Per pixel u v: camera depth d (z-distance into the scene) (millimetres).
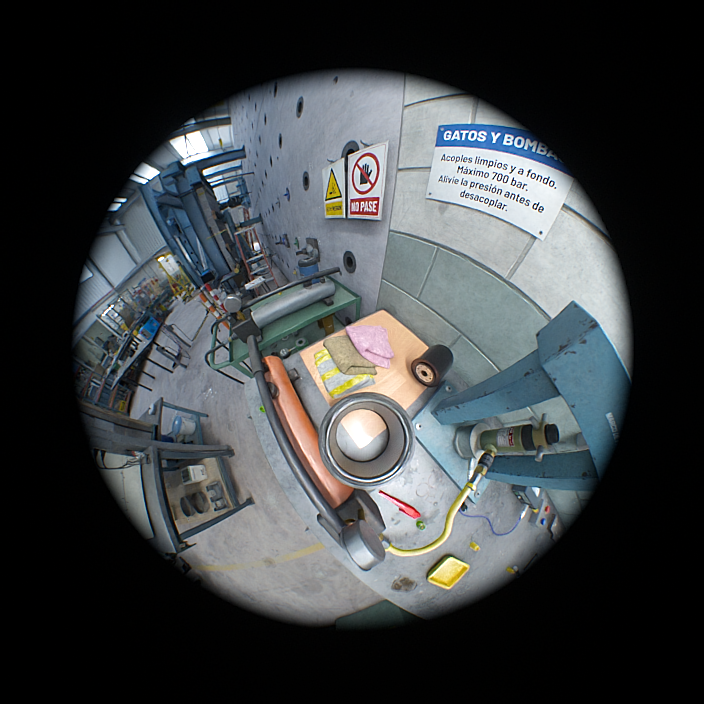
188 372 1213
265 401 206
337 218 476
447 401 277
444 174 114
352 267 625
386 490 220
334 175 283
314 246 761
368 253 480
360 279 627
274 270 3072
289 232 1074
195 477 371
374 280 550
